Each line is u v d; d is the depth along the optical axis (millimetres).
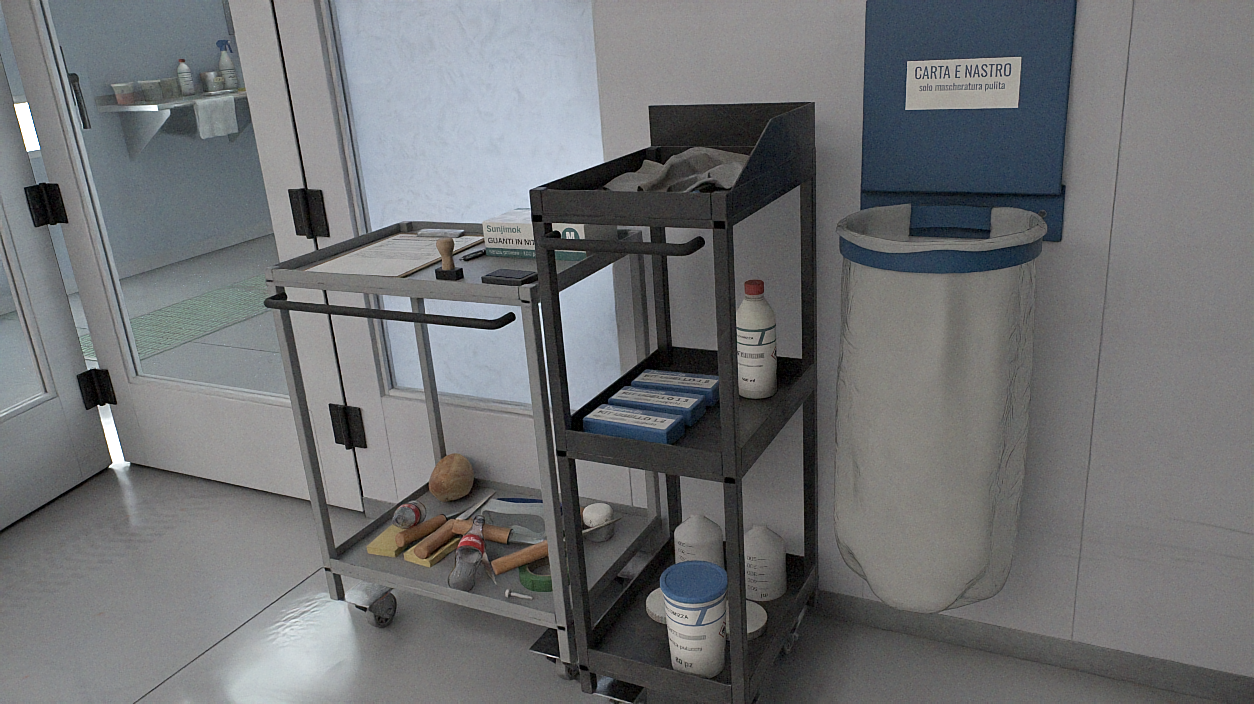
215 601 2201
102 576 2339
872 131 1603
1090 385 1607
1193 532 1611
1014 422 1685
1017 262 1344
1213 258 1466
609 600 2096
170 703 1874
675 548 1877
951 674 1796
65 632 2126
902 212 1588
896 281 1695
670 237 1864
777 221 1757
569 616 1722
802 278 1641
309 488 1906
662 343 1808
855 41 1593
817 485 1780
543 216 1381
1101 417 1616
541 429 1592
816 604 1854
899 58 1554
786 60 1654
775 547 1832
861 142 1643
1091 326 1576
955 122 1542
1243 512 1566
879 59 1568
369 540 2051
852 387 1799
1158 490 1614
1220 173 1426
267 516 2570
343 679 1906
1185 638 1676
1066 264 1562
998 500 1745
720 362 1331
